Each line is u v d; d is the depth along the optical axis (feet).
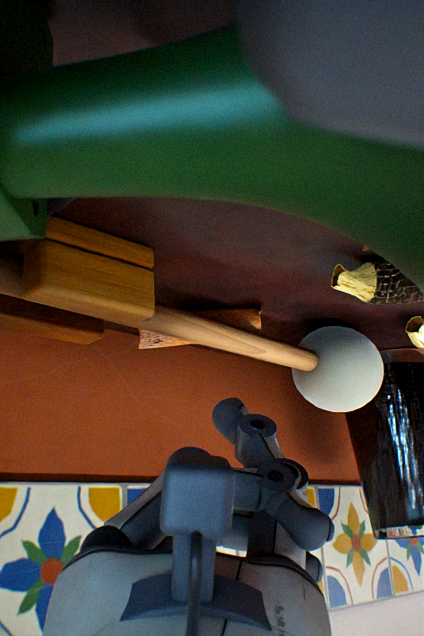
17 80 0.397
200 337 1.124
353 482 1.898
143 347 1.271
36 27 0.509
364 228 0.393
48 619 0.630
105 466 1.307
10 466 1.164
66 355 1.314
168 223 0.917
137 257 0.954
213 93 0.368
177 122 0.375
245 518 0.841
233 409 0.992
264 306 1.286
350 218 0.391
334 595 1.679
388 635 1.816
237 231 0.954
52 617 0.627
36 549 1.144
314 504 1.724
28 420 1.214
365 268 1.072
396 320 1.425
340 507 1.801
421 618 1.954
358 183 0.362
